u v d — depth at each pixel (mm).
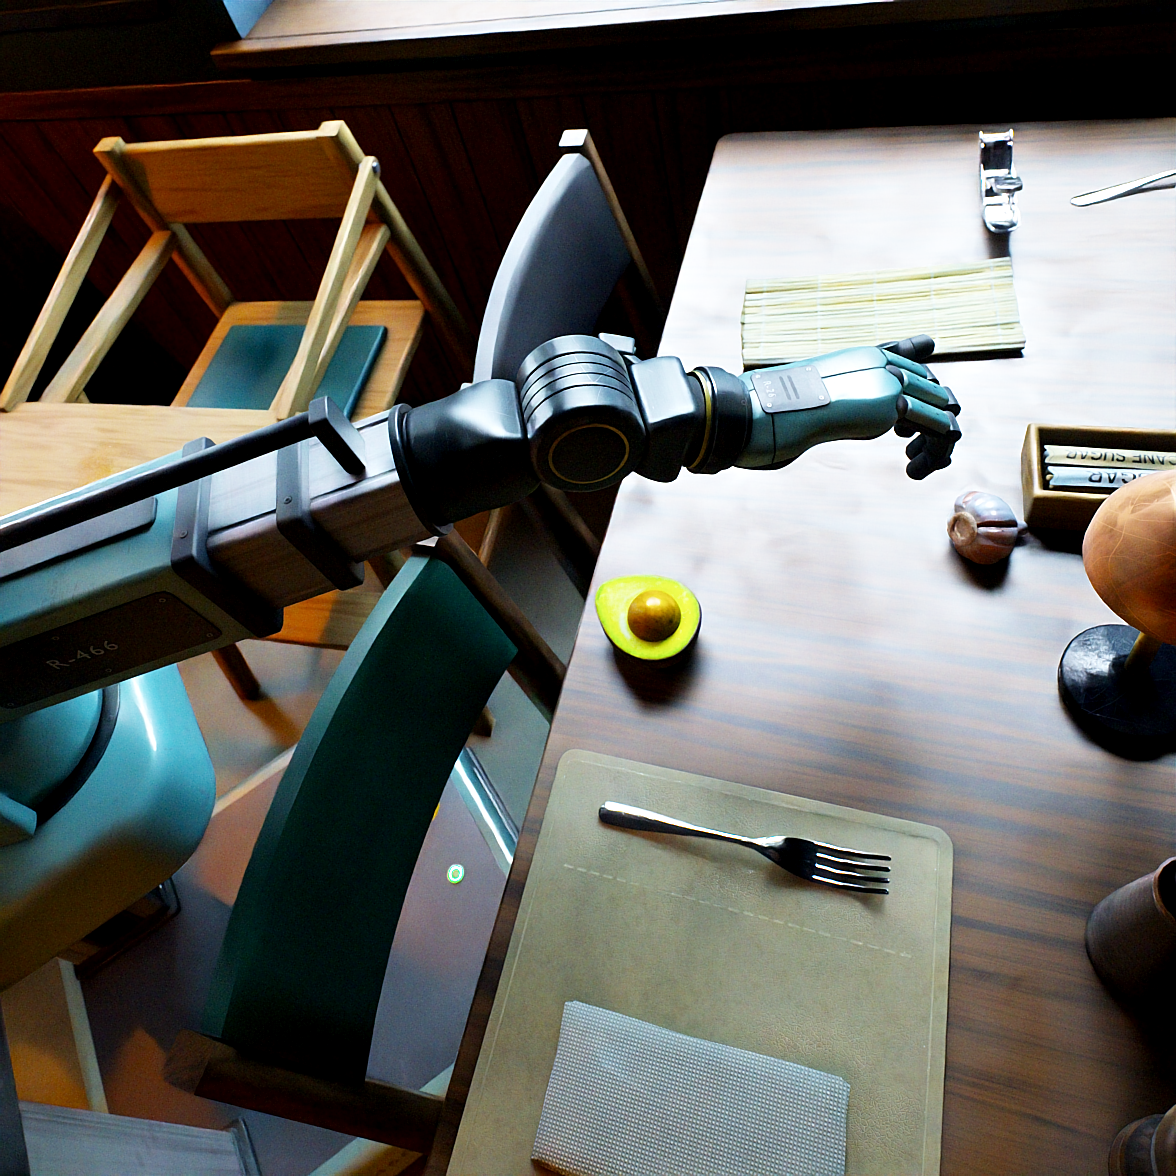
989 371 846
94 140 1580
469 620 781
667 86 1191
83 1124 830
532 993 626
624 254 1110
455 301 1642
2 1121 684
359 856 690
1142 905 496
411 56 1236
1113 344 832
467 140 1354
